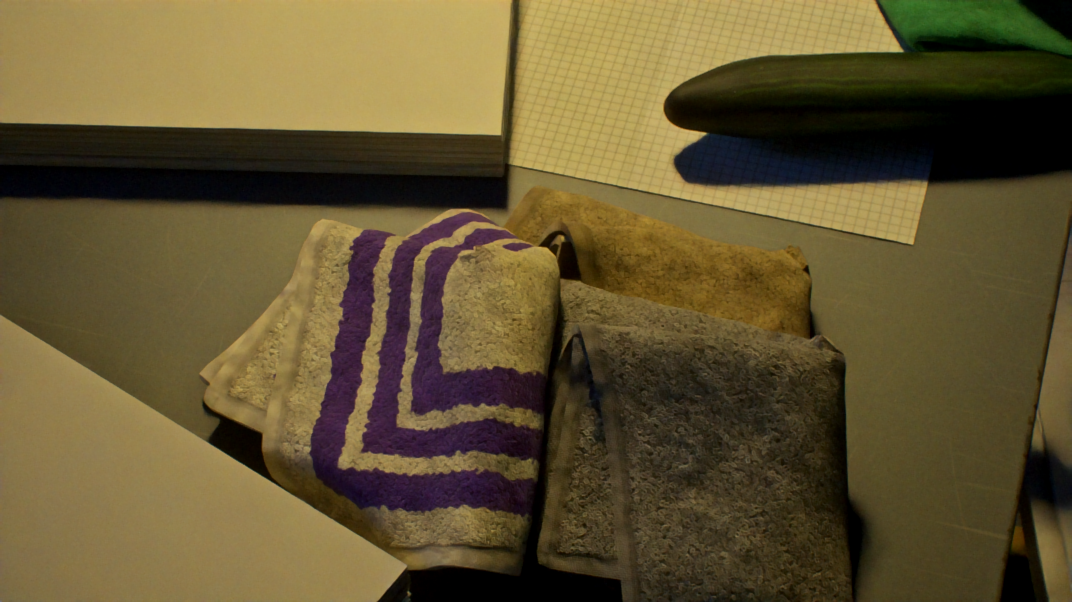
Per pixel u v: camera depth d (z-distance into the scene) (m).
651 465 0.960
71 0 1.150
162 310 1.074
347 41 1.128
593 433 0.971
